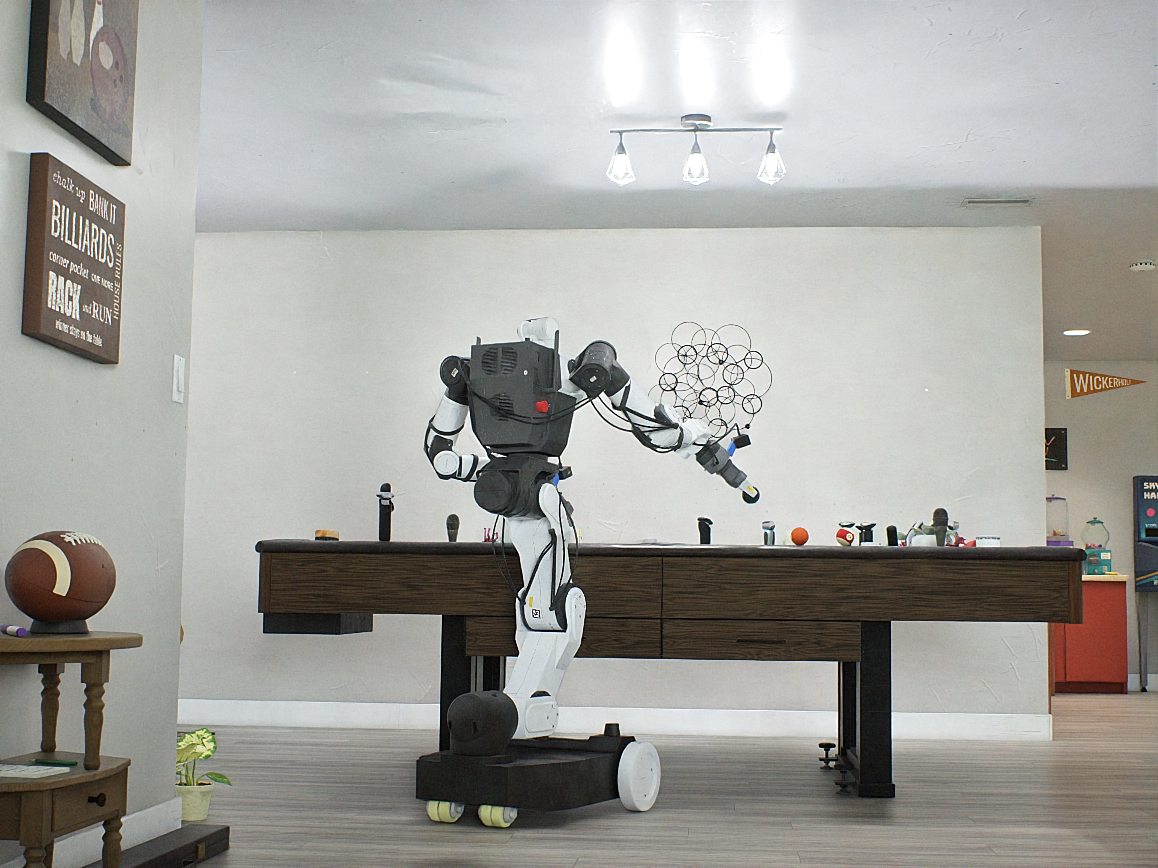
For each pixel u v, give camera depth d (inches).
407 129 230.74
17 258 116.80
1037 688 277.22
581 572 192.37
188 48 154.74
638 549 191.56
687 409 284.95
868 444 283.90
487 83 209.44
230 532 292.18
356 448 291.73
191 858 139.86
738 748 257.45
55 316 120.03
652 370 288.52
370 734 274.25
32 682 119.68
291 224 291.44
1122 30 186.21
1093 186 256.99
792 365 286.45
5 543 115.03
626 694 283.17
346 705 286.66
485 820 166.34
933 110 218.32
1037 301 283.86
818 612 189.50
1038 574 187.75
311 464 292.15
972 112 218.91
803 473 284.38
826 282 287.41
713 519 284.93
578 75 205.76
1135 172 248.13
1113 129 225.63
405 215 283.52
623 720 282.21
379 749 248.24
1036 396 282.22
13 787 98.72
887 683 197.12
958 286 285.32
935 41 191.15
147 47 143.46
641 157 244.05
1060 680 417.55
